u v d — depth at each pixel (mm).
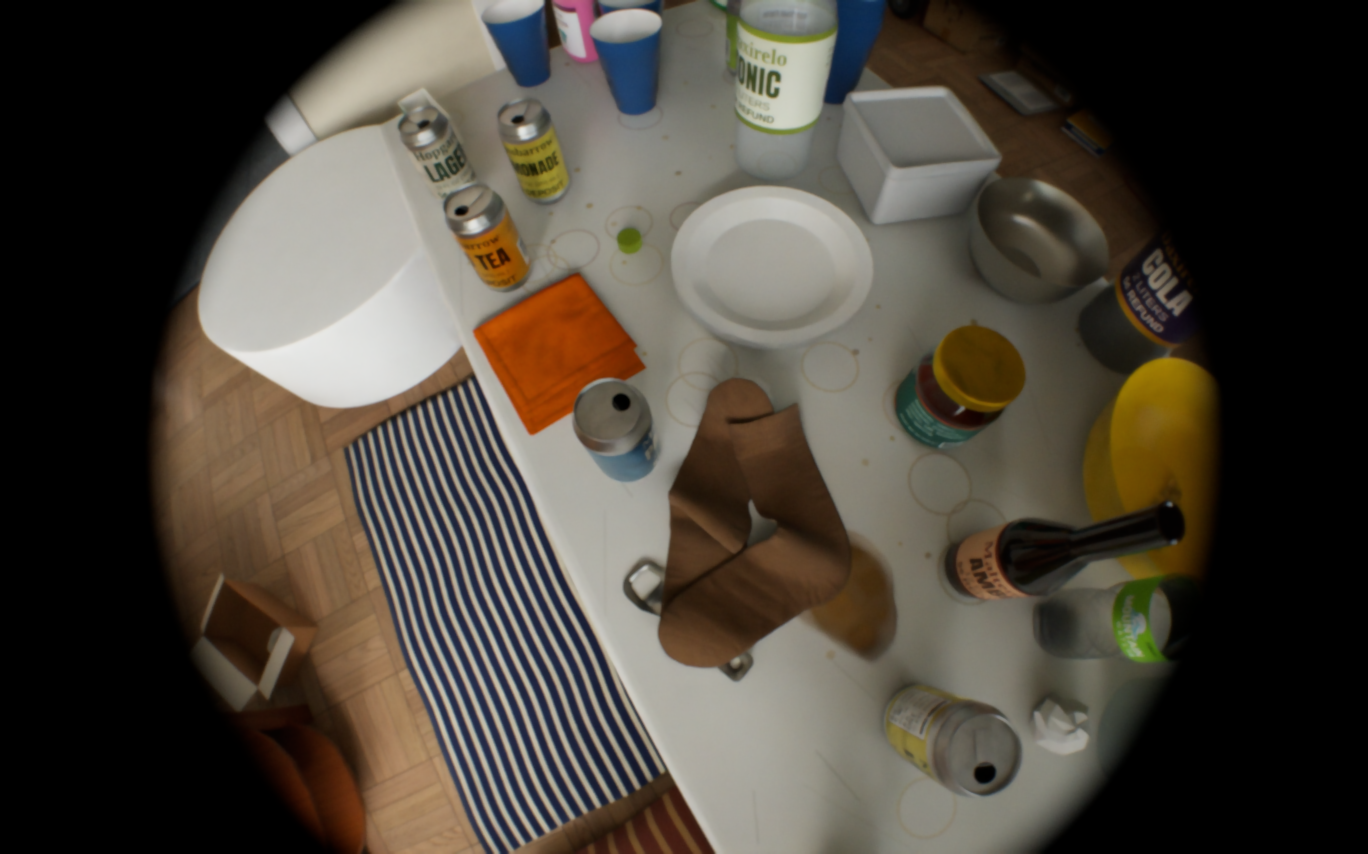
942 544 440
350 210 1104
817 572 426
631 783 1002
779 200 558
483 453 1286
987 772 303
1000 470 461
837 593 428
